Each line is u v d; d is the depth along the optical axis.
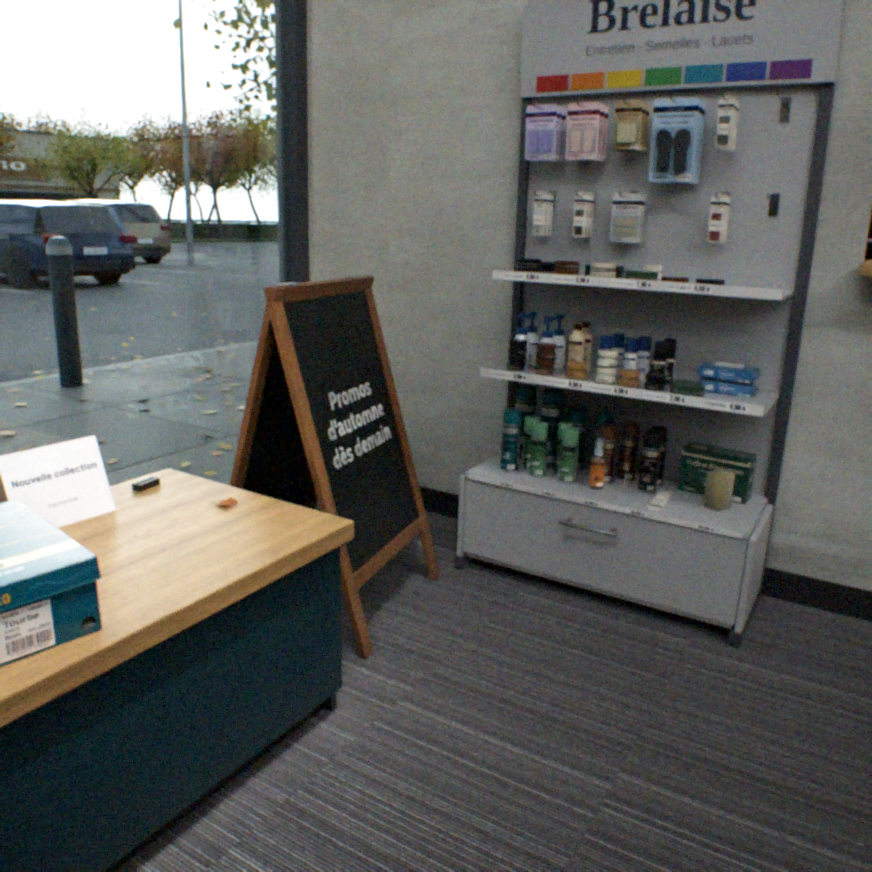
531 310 2.358
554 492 2.089
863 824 1.313
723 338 2.068
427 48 2.384
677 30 1.928
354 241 2.462
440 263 2.531
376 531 1.953
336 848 1.248
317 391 1.791
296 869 1.202
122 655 1.058
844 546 2.042
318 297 1.848
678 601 1.968
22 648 0.984
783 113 1.863
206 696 1.247
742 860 1.236
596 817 1.331
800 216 1.899
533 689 1.712
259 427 1.841
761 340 2.016
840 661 1.842
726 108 1.839
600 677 1.764
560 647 1.889
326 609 1.505
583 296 2.257
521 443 2.348
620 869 1.218
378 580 2.223
